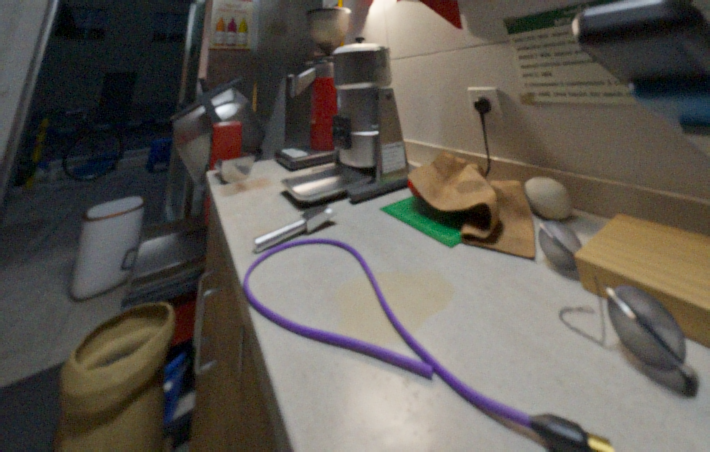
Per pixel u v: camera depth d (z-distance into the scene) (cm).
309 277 37.3
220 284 59.7
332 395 23.0
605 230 38.0
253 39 308.3
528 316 29.3
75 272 161.9
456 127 77.0
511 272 36.0
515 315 29.5
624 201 46.1
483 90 70.0
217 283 62.9
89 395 67.9
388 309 30.3
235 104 140.0
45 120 400.3
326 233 48.2
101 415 68.5
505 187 52.1
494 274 35.8
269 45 262.0
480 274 36.0
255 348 29.2
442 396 22.4
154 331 90.0
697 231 39.5
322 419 21.4
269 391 24.7
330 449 19.6
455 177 55.3
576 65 54.7
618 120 48.8
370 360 25.7
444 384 23.3
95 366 81.6
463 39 78.1
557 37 58.0
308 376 24.6
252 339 30.4
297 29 195.9
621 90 48.7
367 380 24.0
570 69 55.4
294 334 28.8
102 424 68.1
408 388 23.1
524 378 23.4
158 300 100.0
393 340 27.5
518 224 46.9
